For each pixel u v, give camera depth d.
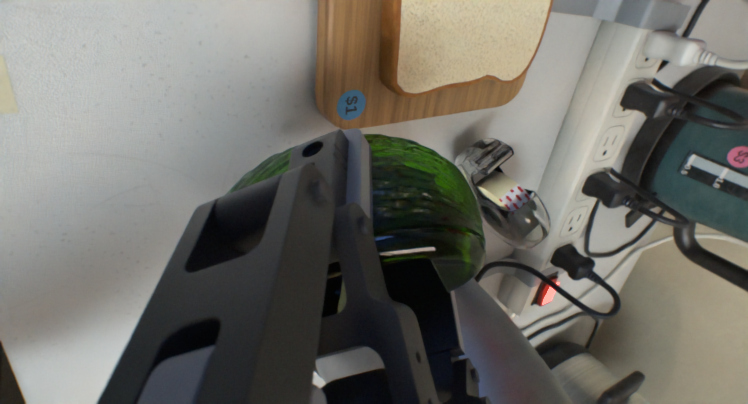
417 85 0.251
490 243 0.447
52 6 0.174
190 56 0.209
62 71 0.186
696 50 0.328
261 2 0.214
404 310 0.094
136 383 0.058
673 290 0.748
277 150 0.261
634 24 0.338
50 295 0.232
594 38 0.367
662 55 0.342
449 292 0.171
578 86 0.384
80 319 0.248
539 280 0.471
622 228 0.619
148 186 0.230
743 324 0.674
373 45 0.238
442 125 0.324
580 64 0.375
